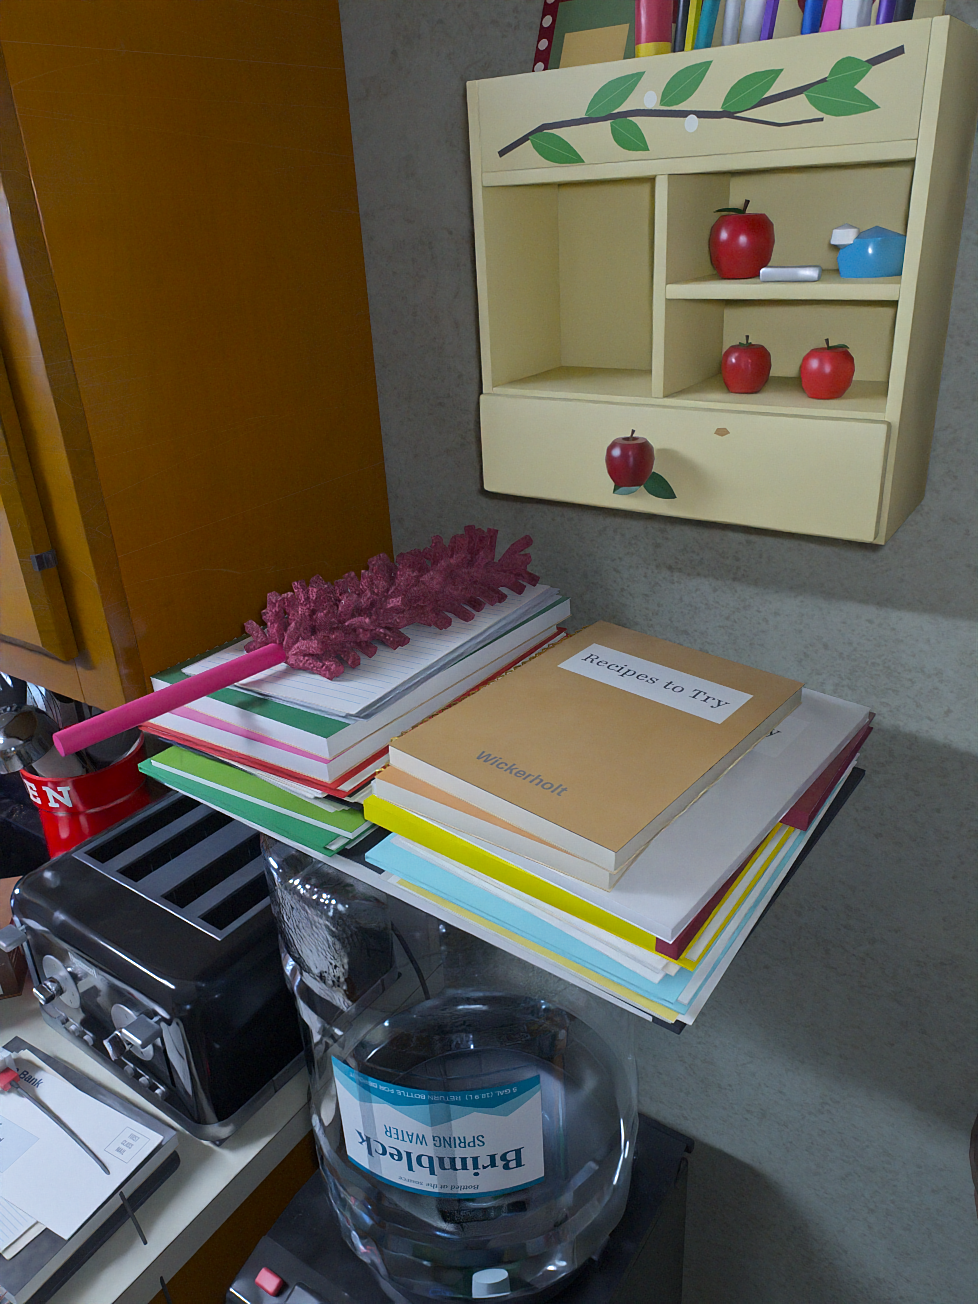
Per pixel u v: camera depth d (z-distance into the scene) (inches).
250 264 27.56
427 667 25.37
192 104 25.02
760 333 24.98
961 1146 31.39
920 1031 30.61
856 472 20.89
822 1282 37.51
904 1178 33.24
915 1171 32.85
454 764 20.93
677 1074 37.68
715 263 22.25
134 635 26.82
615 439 22.80
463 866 21.38
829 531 21.71
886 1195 33.99
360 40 28.53
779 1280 38.88
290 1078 37.28
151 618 27.14
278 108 27.30
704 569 28.73
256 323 28.16
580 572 31.29
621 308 26.84
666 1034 37.17
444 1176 26.04
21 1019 41.57
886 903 29.55
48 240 22.60
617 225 26.02
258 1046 35.27
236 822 40.85
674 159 20.98
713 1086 36.80
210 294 26.64
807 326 24.26
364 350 32.13
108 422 24.82
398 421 33.18
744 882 20.43
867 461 20.67
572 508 30.54
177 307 25.85
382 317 31.89
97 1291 30.81
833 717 24.59
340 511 32.71
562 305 27.81
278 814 24.71
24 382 23.89
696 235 22.96
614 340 27.32
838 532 21.60
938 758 26.87
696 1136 38.41
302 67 27.71
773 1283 39.15
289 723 23.54
